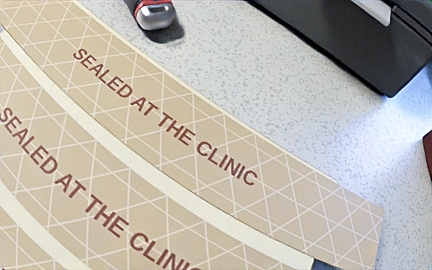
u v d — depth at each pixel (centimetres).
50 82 12.6
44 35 14.0
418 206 20.3
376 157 22.3
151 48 20.1
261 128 19.6
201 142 14.5
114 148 12.3
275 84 23.1
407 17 23.4
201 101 16.3
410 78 25.8
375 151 22.7
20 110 10.8
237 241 11.7
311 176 15.9
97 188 10.6
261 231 12.5
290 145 19.7
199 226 11.5
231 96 20.4
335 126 22.8
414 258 16.5
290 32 28.9
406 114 28.4
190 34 22.7
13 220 7.5
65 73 13.3
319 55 28.4
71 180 10.2
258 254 11.6
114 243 9.3
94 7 20.1
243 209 13.0
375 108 26.7
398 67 25.8
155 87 15.5
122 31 19.9
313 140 20.8
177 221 11.3
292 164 16.0
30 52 12.9
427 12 22.4
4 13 13.3
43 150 10.3
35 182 9.2
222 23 25.3
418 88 33.5
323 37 27.4
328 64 28.0
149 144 13.2
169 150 13.5
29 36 13.4
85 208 9.7
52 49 13.8
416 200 20.7
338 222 14.4
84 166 10.9
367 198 19.1
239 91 21.0
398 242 17.2
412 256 16.6
